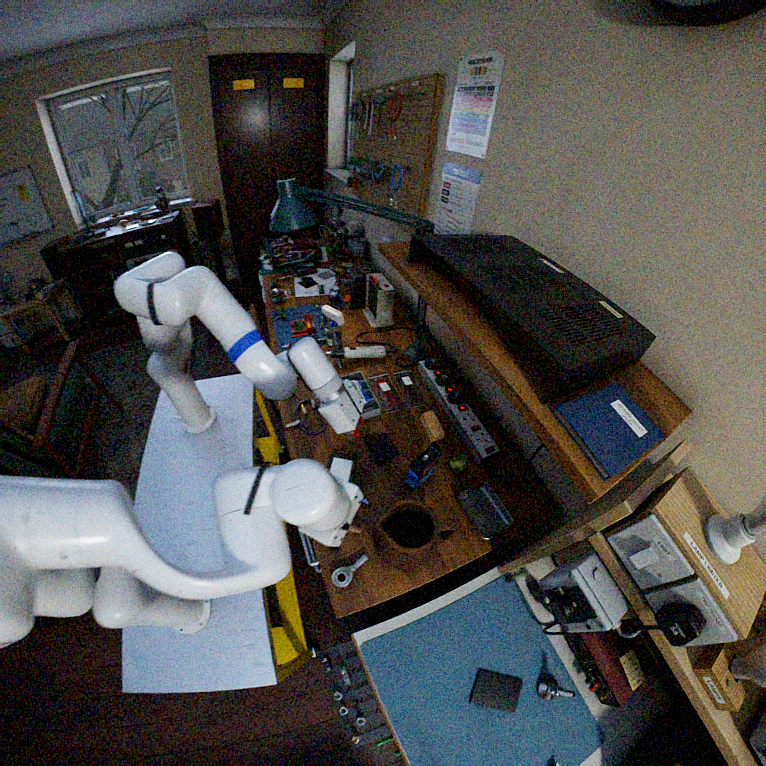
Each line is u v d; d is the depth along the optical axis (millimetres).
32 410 884
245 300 2578
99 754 380
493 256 517
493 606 526
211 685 393
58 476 848
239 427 891
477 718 358
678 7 151
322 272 1508
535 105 471
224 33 1219
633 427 314
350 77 1653
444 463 785
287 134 1969
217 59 1329
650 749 239
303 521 273
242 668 436
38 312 1935
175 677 383
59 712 422
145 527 611
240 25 1217
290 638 778
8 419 784
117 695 566
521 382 372
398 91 819
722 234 267
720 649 171
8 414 791
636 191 368
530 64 430
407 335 1174
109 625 262
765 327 241
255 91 1620
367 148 1287
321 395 651
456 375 1037
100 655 650
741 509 287
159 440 807
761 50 117
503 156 610
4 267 1486
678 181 298
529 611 515
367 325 1197
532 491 738
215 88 1479
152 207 2015
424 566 588
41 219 1484
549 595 356
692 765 159
